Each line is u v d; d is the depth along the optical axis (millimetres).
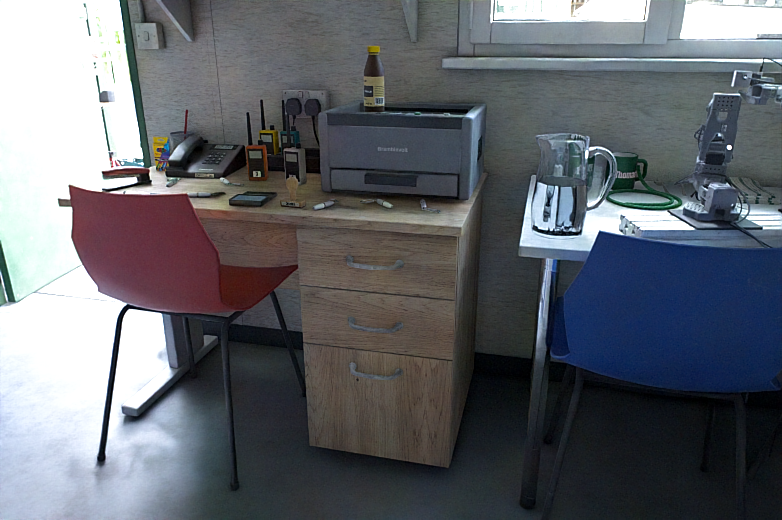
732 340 1123
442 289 1480
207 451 1779
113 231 1462
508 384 2117
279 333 2347
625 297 1147
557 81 1795
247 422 1911
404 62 1882
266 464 1725
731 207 1255
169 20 2018
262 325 2359
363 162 1610
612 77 1755
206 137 2135
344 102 1972
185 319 2012
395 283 1505
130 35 2066
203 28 2000
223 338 1595
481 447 1795
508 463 1728
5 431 1869
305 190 1715
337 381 1651
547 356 1403
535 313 1987
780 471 1696
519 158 1900
